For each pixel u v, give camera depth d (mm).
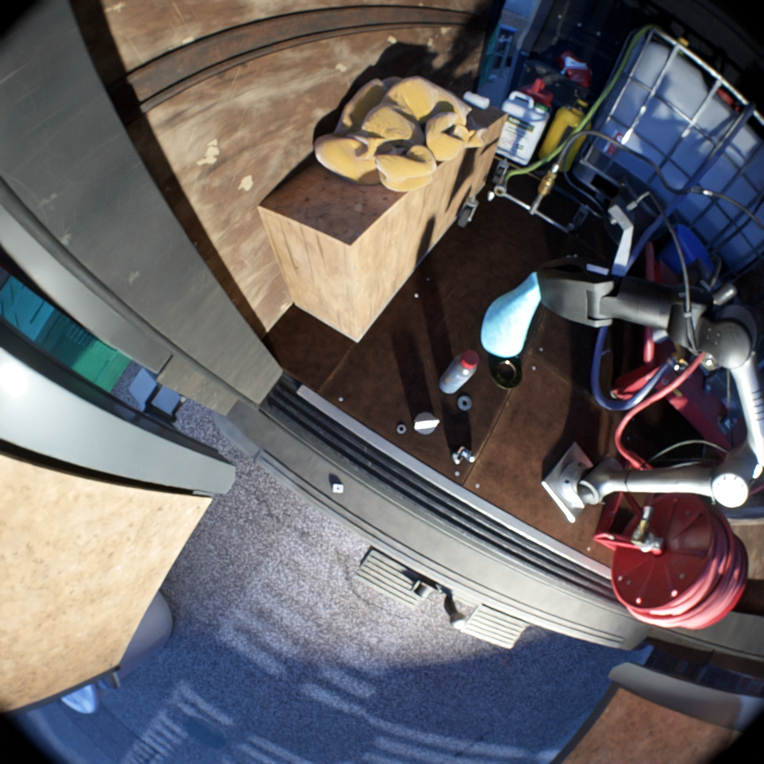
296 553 1054
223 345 466
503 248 898
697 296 221
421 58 489
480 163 791
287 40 242
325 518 1112
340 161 443
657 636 470
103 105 100
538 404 722
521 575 607
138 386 455
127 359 1260
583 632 558
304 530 1090
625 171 915
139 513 350
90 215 157
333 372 729
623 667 436
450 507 649
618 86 625
